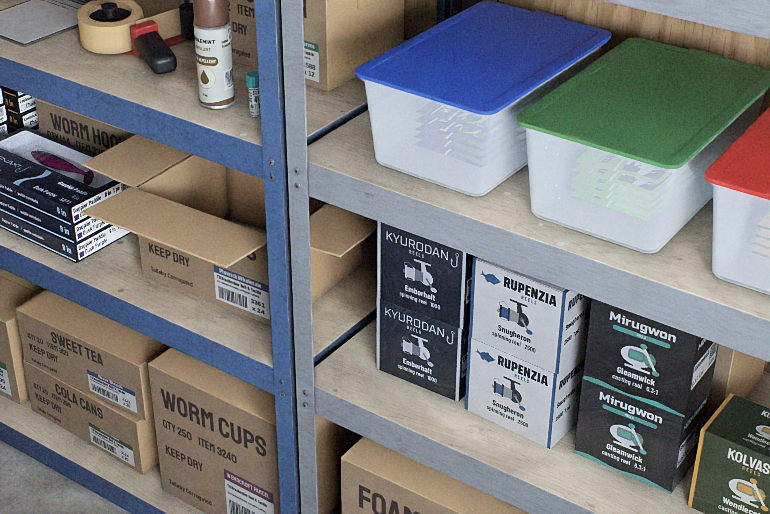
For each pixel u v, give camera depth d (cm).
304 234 184.5
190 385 225.5
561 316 174.3
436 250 184.4
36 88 207.2
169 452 238.9
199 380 226.2
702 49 185.6
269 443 219.3
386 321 196.7
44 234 231.1
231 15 203.1
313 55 196.2
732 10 132.2
